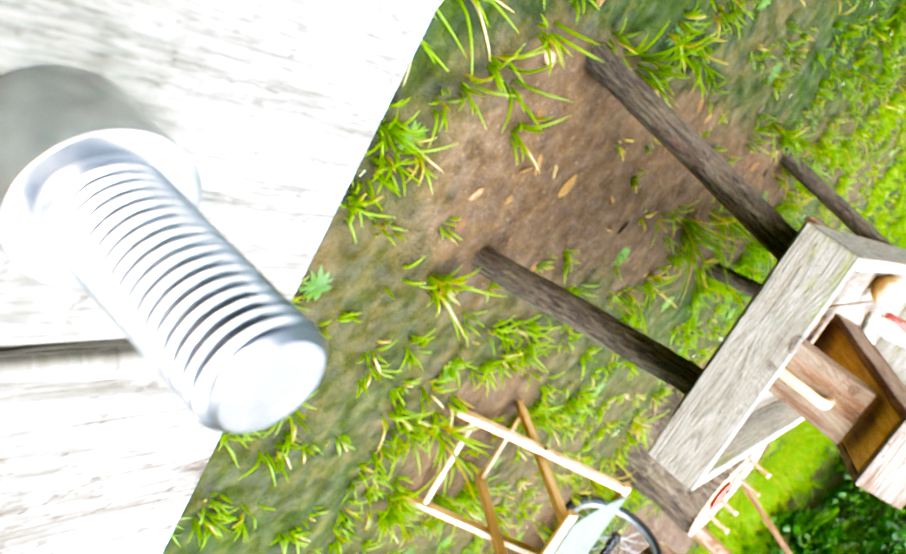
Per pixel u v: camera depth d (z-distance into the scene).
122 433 0.191
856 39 2.662
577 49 1.433
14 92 0.122
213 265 0.116
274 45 0.157
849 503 18.468
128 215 0.118
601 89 1.665
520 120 1.518
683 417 1.271
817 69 2.554
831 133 2.988
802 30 2.273
